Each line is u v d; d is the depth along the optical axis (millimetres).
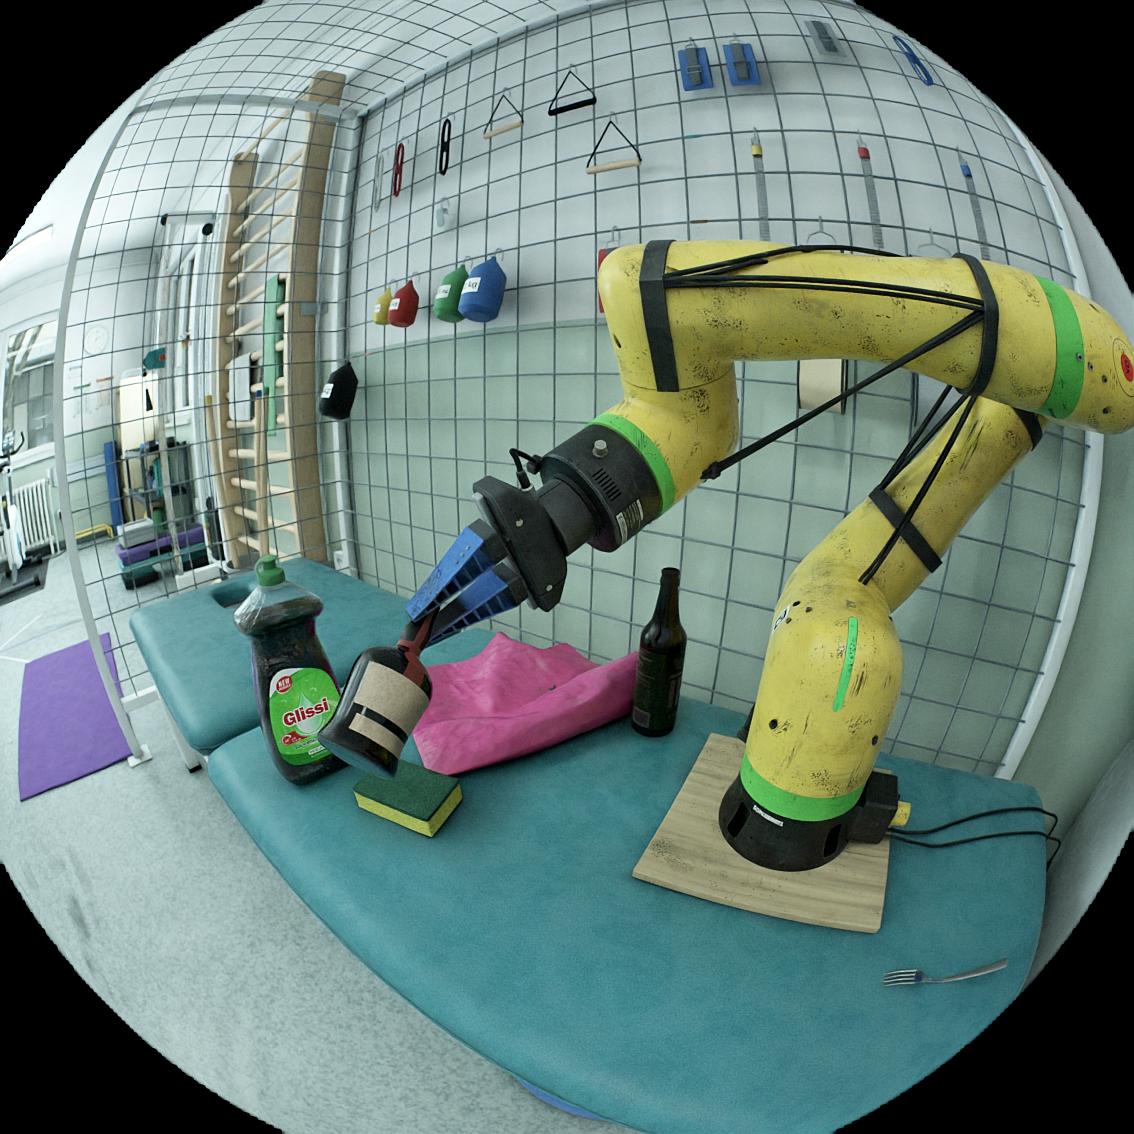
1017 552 612
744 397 859
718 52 585
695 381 393
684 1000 291
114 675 1482
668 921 377
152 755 1130
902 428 702
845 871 386
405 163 1164
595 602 1173
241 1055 379
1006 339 229
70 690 1305
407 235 1229
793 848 400
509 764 602
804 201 669
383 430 1475
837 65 478
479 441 1257
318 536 1778
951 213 490
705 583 1002
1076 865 274
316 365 1635
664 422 419
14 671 1287
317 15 863
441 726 635
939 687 748
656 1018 277
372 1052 497
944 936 274
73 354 2820
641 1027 270
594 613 1134
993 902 281
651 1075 223
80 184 1156
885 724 363
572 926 378
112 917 544
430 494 1354
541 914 391
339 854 441
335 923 370
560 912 393
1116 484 437
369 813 501
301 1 650
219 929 666
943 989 211
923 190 523
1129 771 257
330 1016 552
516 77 878
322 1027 523
